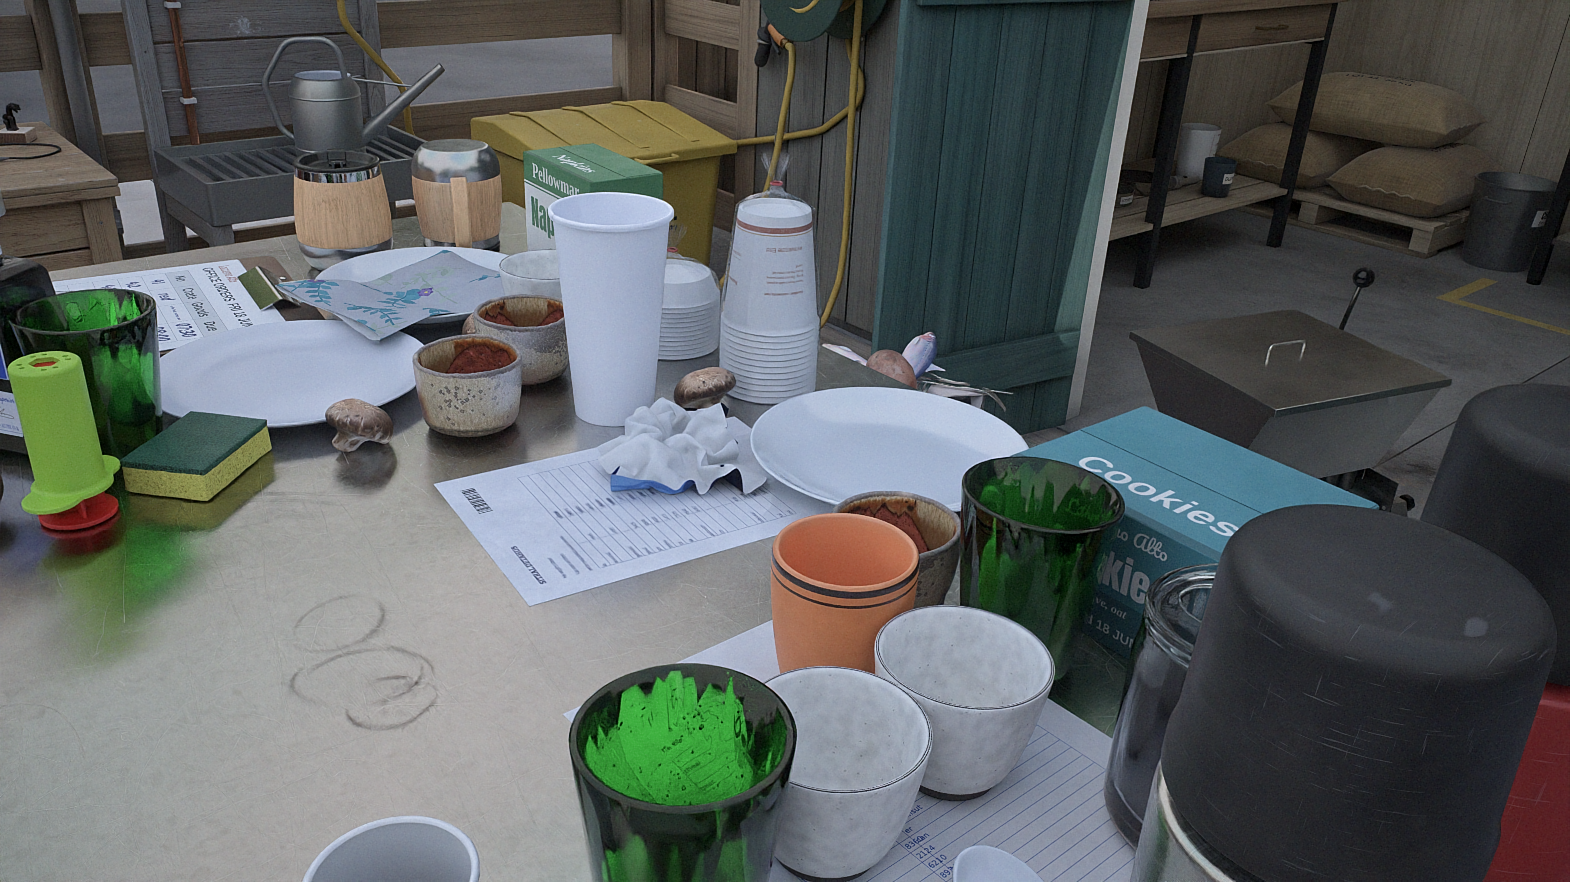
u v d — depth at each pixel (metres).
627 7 3.757
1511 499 0.341
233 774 0.572
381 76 3.269
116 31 2.919
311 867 0.442
